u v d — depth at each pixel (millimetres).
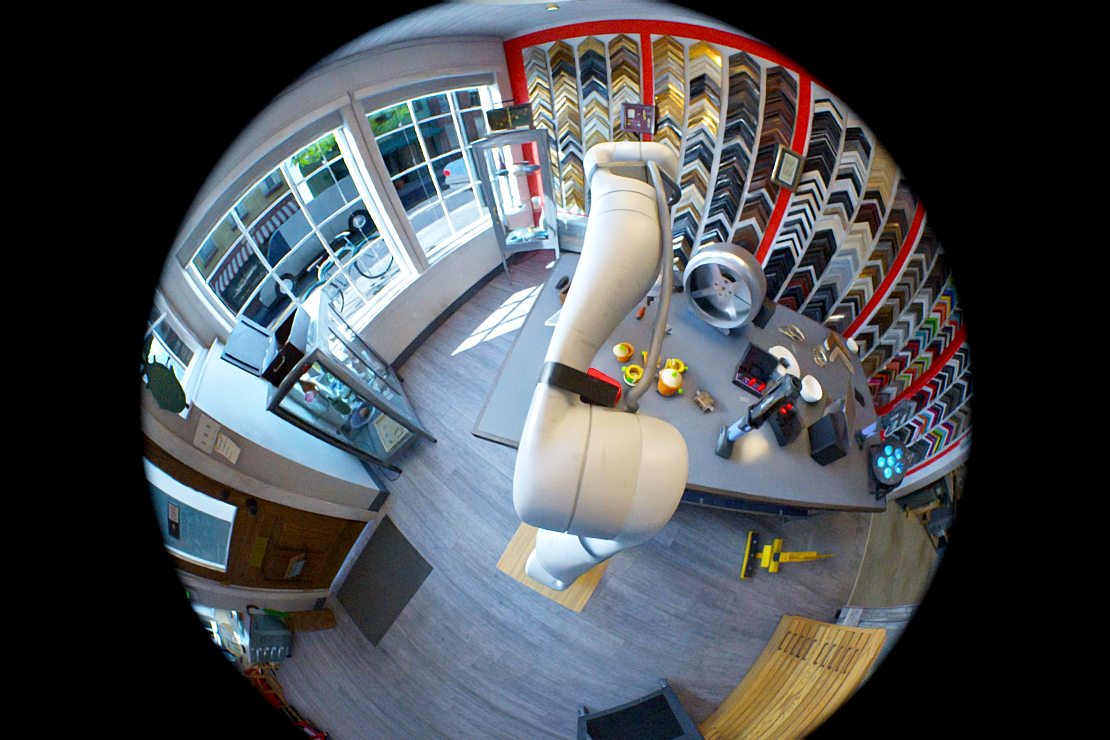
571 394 150
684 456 131
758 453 626
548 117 1242
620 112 983
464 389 1872
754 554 1064
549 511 129
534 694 831
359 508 1292
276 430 774
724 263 583
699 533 1245
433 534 1384
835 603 651
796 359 764
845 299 974
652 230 150
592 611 1110
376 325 1640
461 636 1052
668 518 127
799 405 673
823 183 503
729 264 578
